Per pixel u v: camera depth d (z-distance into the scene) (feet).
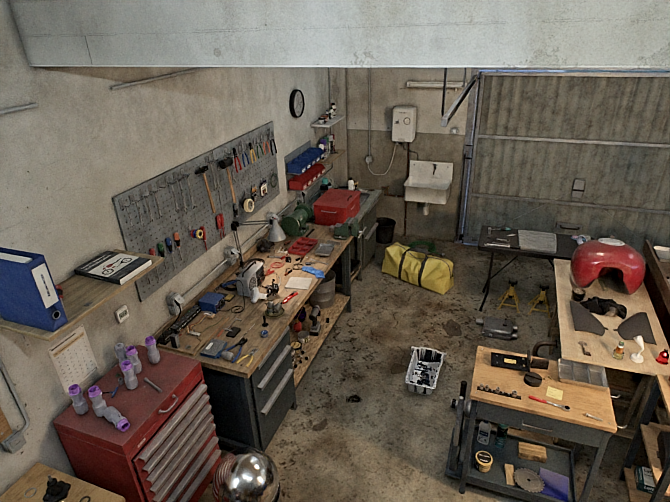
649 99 14.823
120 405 7.677
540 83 15.726
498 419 8.291
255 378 9.277
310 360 12.358
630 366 9.053
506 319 14.648
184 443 8.372
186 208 9.724
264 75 12.265
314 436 10.959
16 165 6.395
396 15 4.428
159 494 7.797
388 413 11.484
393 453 10.459
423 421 11.222
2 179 6.242
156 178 8.929
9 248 6.460
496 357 8.978
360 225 15.995
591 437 7.747
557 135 16.246
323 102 16.259
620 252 10.641
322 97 16.115
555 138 16.245
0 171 6.203
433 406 11.624
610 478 9.708
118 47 5.721
